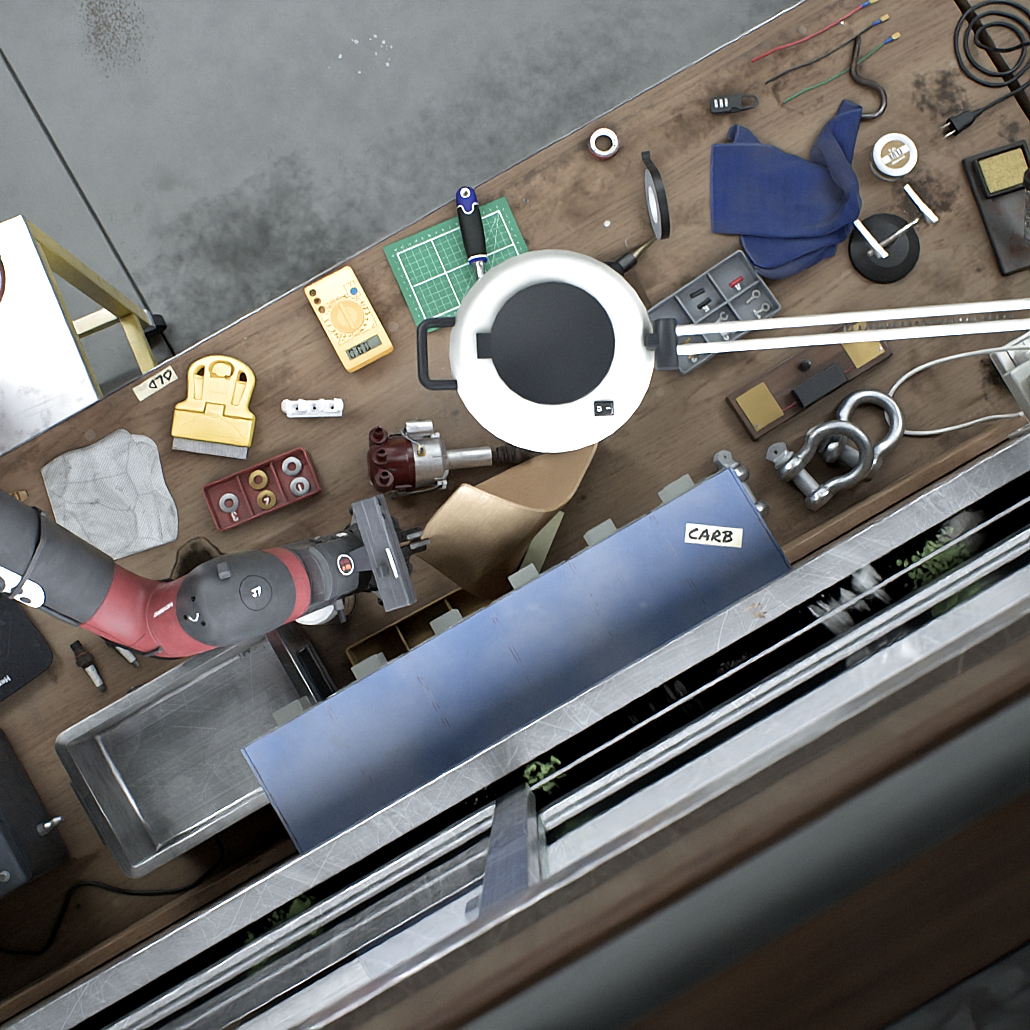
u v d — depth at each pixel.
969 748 0.369
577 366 1.231
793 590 1.326
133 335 2.505
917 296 1.821
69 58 2.753
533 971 0.510
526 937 0.570
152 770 1.678
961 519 1.330
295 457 1.806
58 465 1.804
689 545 1.436
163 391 1.817
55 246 2.108
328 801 1.419
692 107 1.840
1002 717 0.374
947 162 1.833
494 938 0.588
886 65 1.842
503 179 1.834
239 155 2.737
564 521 1.803
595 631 1.430
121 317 2.507
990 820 0.512
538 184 1.834
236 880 1.655
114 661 1.793
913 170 1.832
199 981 1.269
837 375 1.778
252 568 1.409
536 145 2.736
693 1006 0.508
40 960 1.767
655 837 0.591
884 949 0.509
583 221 1.830
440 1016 0.518
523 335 1.233
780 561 1.434
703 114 1.839
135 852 1.600
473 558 1.666
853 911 0.510
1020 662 0.552
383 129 2.740
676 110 1.840
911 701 0.594
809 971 0.508
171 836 1.673
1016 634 0.596
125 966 1.305
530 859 0.918
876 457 1.766
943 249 1.825
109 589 1.446
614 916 0.517
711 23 2.751
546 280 1.243
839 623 1.324
